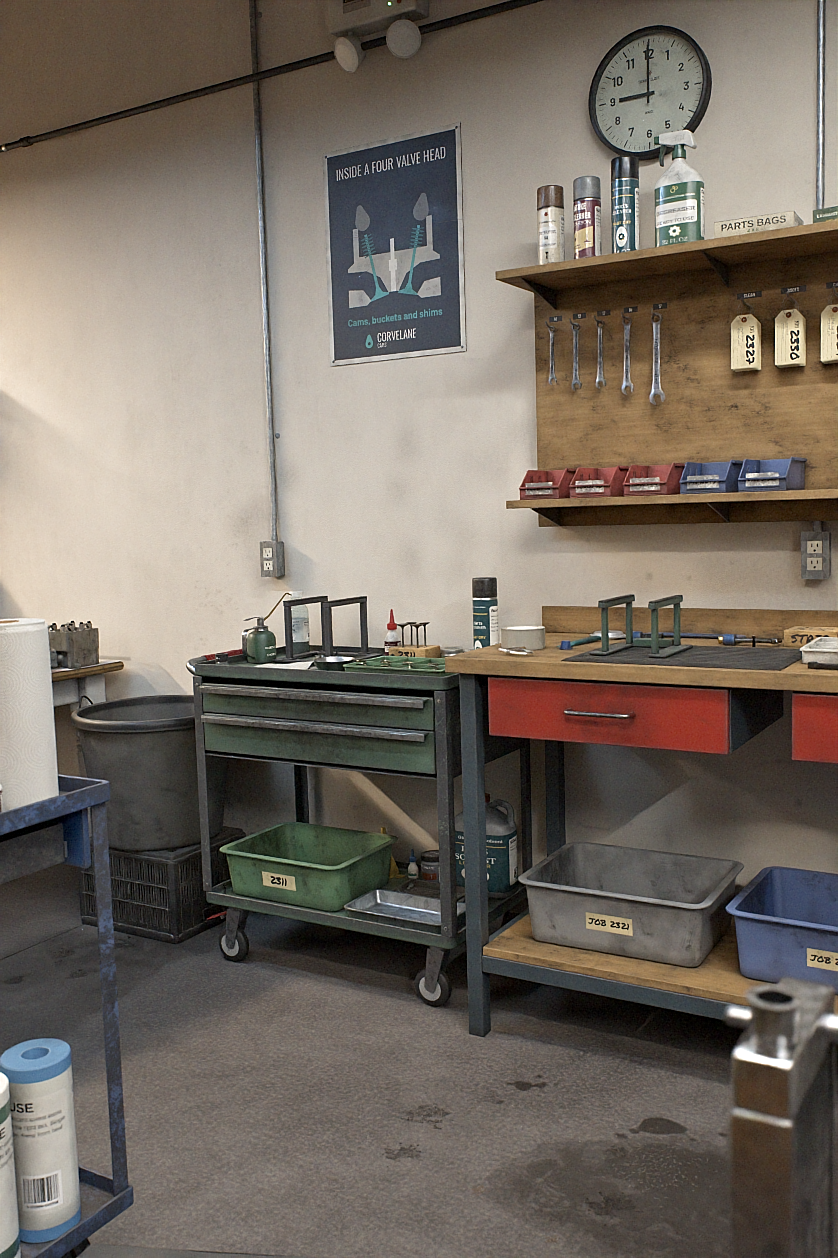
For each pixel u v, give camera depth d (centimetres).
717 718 228.9
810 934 233.4
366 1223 198.7
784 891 267.6
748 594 278.6
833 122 257.9
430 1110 235.5
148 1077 253.2
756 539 276.3
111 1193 187.4
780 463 265.7
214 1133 229.3
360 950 323.0
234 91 341.6
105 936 179.2
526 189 297.3
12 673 167.4
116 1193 182.7
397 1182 210.5
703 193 258.5
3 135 393.2
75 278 382.8
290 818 359.3
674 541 286.7
